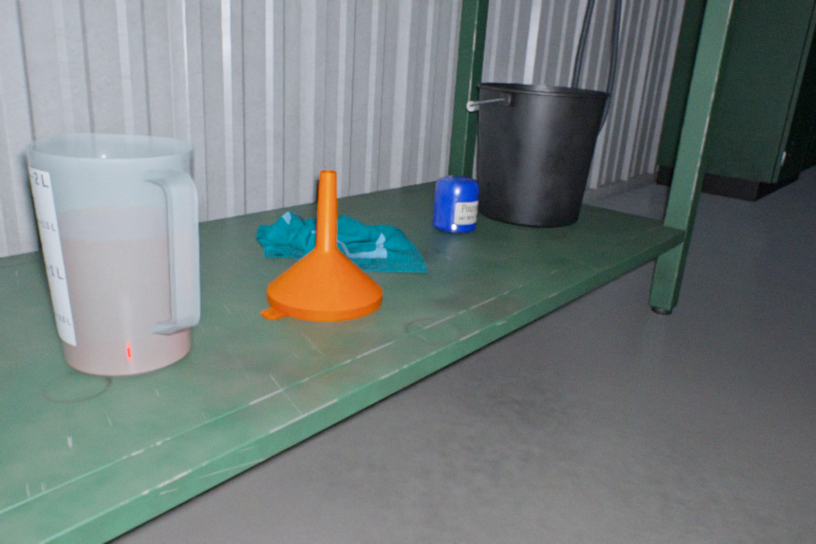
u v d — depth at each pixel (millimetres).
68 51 907
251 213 1178
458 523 713
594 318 1296
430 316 784
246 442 521
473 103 1202
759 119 2435
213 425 540
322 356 668
